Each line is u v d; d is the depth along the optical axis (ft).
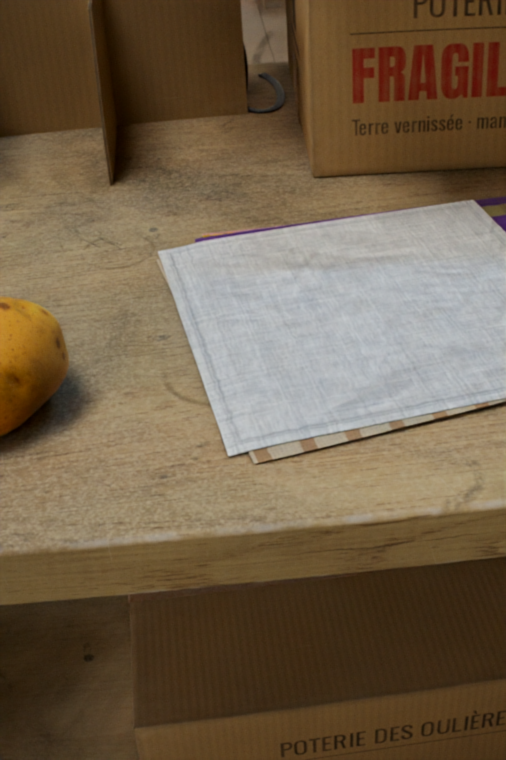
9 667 4.131
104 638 4.237
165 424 1.989
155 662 3.287
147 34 3.138
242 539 1.751
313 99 2.746
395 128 2.801
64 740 3.831
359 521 1.752
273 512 1.771
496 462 1.846
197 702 3.148
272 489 1.819
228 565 1.782
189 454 1.911
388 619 3.385
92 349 2.219
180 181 2.907
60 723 3.896
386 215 2.630
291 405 1.988
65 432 1.984
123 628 4.277
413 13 2.628
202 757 3.199
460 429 1.929
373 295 2.308
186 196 2.823
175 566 1.774
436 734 3.278
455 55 2.694
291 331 2.203
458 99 2.762
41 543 1.736
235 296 2.335
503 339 2.136
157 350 2.202
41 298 2.410
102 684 4.042
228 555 1.769
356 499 1.786
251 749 3.202
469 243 2.487
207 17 3.126
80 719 3.908
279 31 13.244
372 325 2.207
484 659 3.220
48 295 2.419
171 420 1.998
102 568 1.763
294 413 1.967
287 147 3.069
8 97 3.203
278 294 2.332
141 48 3.161
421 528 1.771
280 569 1.797
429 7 2.621
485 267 2.387
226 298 2.330
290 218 2.680
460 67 2.713
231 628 3.386
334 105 2.757
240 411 1.987
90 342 2.242
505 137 2.828
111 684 4.040
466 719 3.252
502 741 3.342
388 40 2.665
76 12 3.078
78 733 3.855
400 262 2.425
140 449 1.930
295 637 3.342
